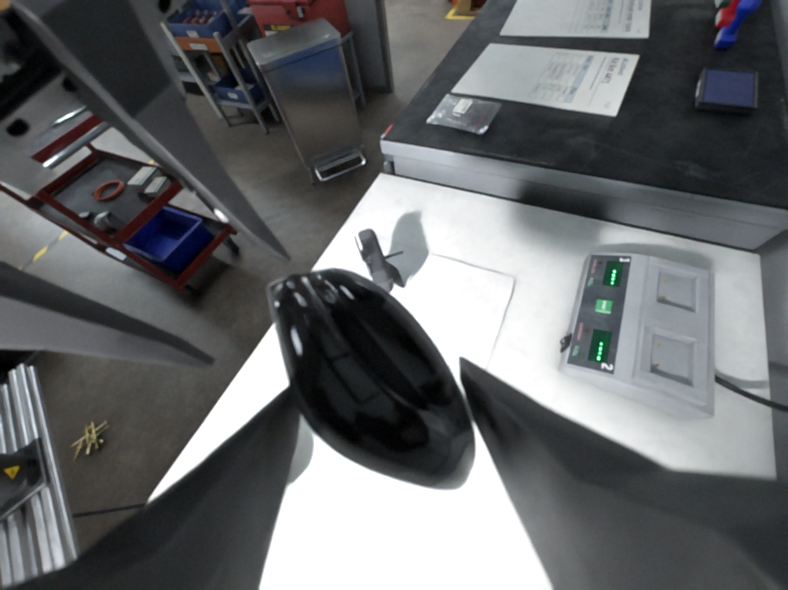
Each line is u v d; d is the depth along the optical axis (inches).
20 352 60.39
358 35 87.46
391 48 114.00
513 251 17.71
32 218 89.23
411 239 19.25
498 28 27.44
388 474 3.26
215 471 2.55
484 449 12.81
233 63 78.23
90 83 3.07
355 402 3.01
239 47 109.38
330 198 75.43
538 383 13.85
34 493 13.54
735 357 13.27
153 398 54.46
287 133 93.64
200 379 55.08
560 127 19.20
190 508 2.20
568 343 13.61
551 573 2.58
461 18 118.95
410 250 18.59
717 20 22.46
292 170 83.55
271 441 3.22
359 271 18.31
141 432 51.56
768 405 11.28
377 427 3.06
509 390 3.11
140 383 56.37
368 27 84.49
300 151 71.12
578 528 2.06
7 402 16.87
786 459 11.91
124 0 2.78
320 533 12.12
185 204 82.41
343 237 20.15
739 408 12.31
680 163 16.30
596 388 13.41
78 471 49.67
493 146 19.16
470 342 15.10
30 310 2.89
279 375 15.79
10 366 59.76
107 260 75.16
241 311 61.57
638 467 2.00
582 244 17.30
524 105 20.92
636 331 12.97
